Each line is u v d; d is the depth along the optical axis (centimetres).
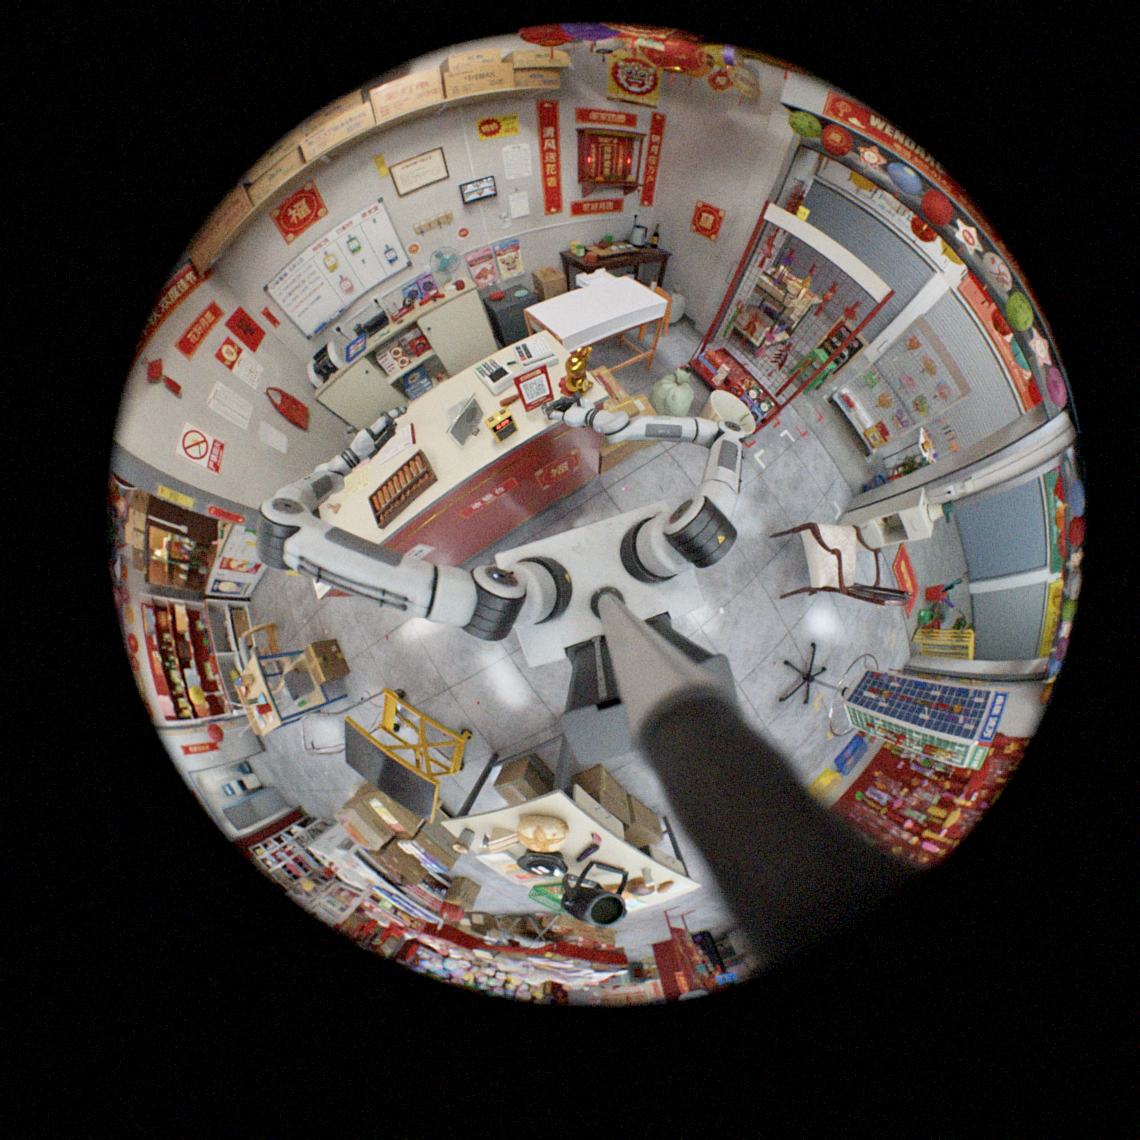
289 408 76.5
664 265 178.5
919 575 165.7
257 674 55.0
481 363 94.1
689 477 182.6
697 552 45.0
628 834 89.0
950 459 70.9
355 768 64.3
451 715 134.4
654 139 60.9
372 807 63.0
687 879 44.0
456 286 122.1
